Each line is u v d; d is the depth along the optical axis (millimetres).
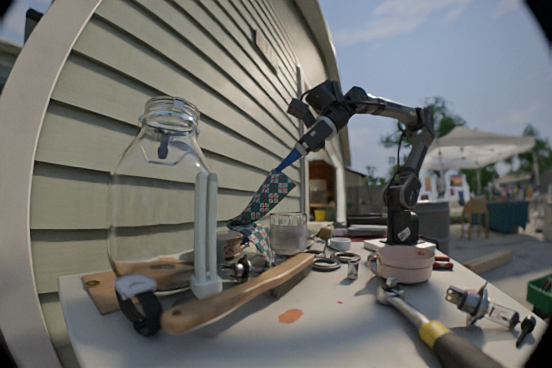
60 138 205
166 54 397
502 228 2095
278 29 1224
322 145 374
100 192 279
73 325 88
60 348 136
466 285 156
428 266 193
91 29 215
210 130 574
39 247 162
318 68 2937
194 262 194
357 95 386
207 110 553
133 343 100
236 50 705
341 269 308
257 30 851
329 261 350
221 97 630
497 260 1129
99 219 269
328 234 567
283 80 1215
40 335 108
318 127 358
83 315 108
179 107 229
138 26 311
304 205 1438
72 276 170
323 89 376
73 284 152
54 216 192
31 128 149
